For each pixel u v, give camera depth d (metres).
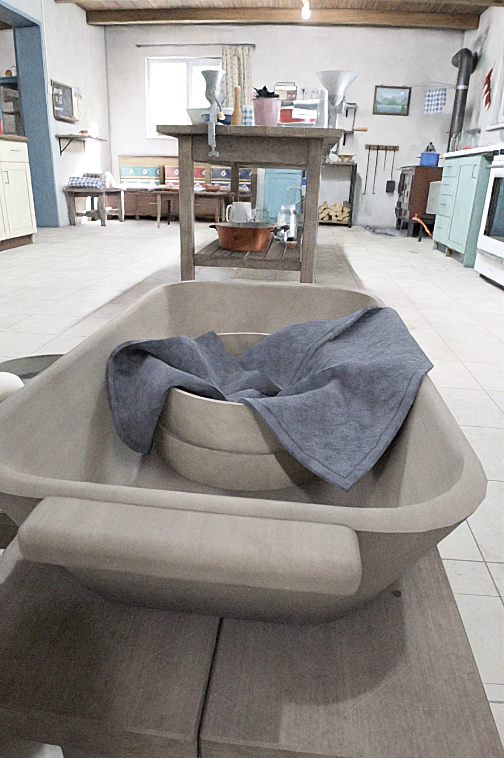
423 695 0.274
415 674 0.287
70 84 5.186
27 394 0.348
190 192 2.297
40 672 0.280
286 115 2.670
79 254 3.549
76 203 5.625
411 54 5.645
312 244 2.335
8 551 0.372
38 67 4.591
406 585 0.354
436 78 5.720
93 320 1.982
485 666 0.601
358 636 0.313
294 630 0.316
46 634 0.305
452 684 0.281
